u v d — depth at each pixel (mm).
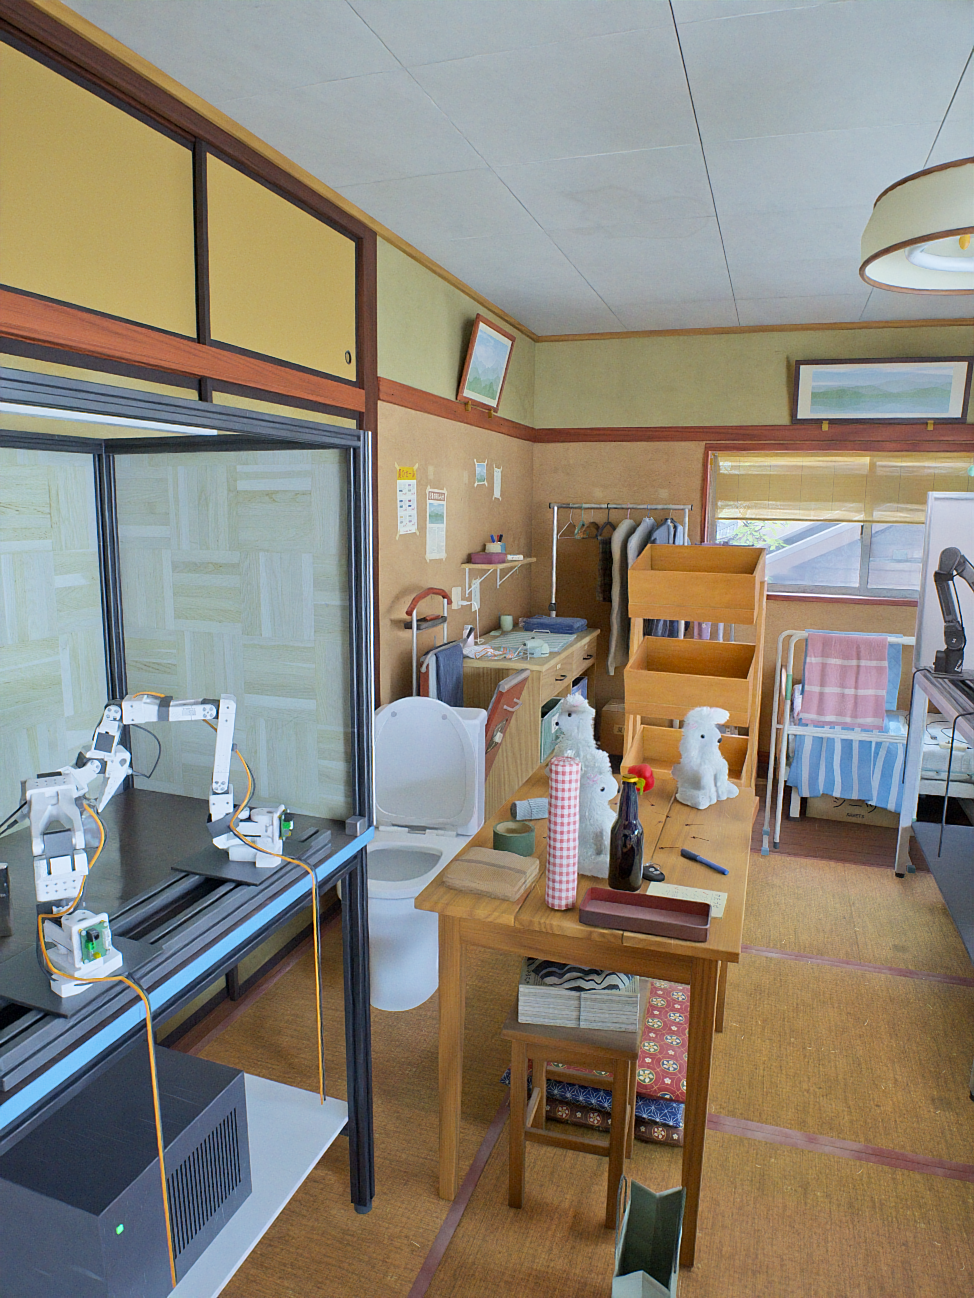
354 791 1551
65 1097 906
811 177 2431
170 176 2001
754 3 1574
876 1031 2308
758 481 4610
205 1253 1325
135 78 1787
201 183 2062
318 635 1559
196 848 1461
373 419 2988
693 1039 1489
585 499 4924
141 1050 1458
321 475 1507
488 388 4016
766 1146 1879
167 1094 1347
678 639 4060
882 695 3346
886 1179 1773
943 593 2820
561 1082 1950
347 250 2773
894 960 2682
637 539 4382
